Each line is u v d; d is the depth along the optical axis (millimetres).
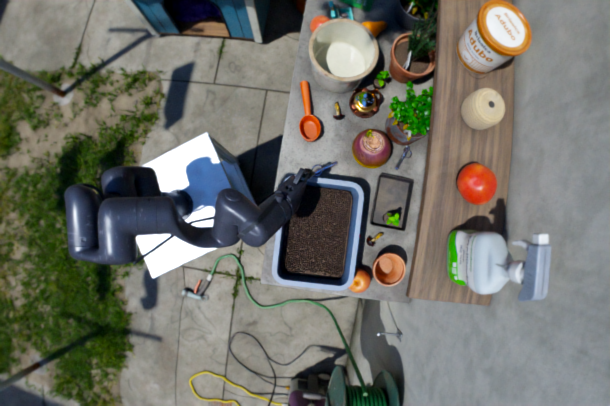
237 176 1828
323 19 1046
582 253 417
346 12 1123
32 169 1973
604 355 334
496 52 538
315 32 979
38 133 1972
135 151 1975
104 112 1973
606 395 311
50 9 1969
